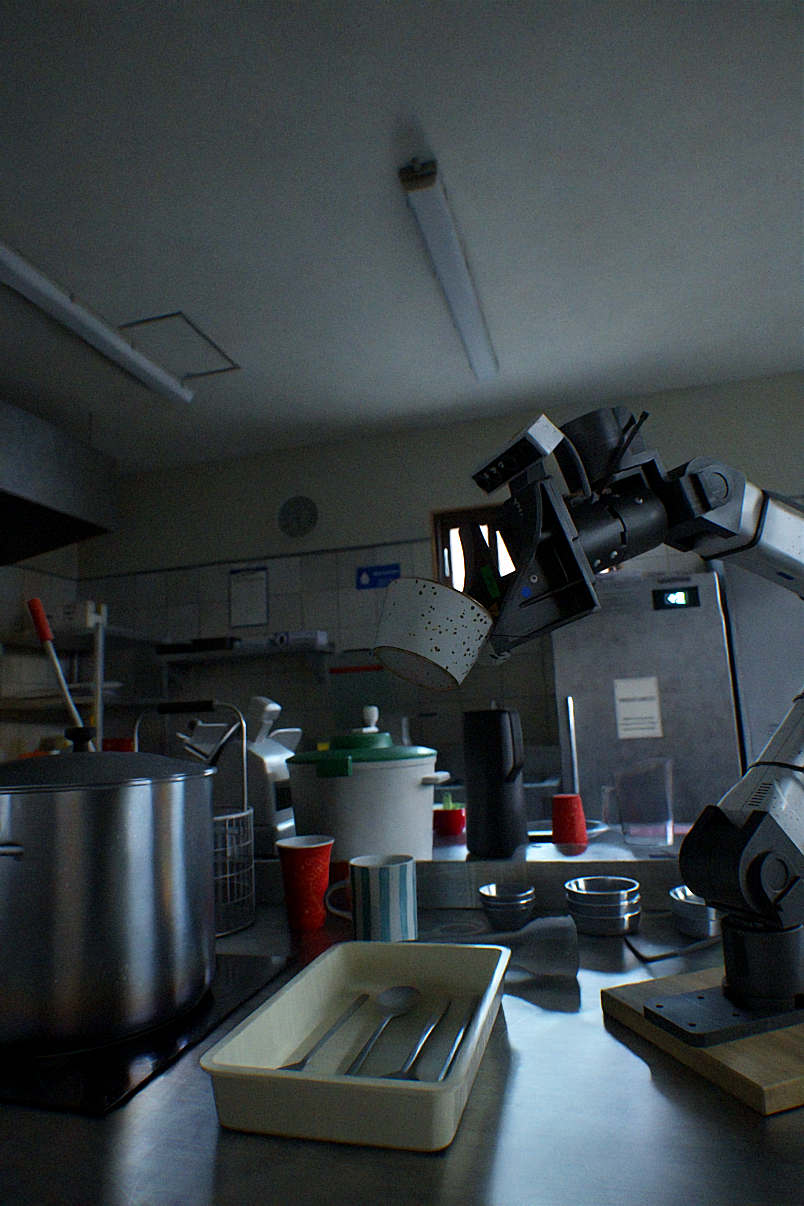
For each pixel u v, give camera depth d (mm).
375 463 3706
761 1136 420
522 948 730
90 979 581
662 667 2575
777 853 541
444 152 1872
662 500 591
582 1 1465
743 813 583
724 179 2005
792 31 1542
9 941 572
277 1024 566
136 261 2245
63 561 4007
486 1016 522
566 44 1566
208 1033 617
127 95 1638
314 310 2579
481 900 899
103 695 3282
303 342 2794
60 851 589
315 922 938
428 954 695
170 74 1591
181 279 2353
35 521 3419
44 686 3771
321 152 1850
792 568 630
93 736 724
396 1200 384
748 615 2706
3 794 588
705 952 757
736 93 1710
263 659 3706
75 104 1651
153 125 1729
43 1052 578
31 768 635
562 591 502
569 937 717
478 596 565
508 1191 386
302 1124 445
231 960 804
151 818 635
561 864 968
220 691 3744
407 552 3584
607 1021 602
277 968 771
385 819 1194
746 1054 489
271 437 3700
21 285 2214
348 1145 439
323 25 1496
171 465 4011
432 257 2204
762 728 2637
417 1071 527
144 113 1692
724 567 2754
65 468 2999
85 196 1951
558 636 2689
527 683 3336
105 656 3962
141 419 3399
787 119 1793
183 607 3875
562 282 2480
